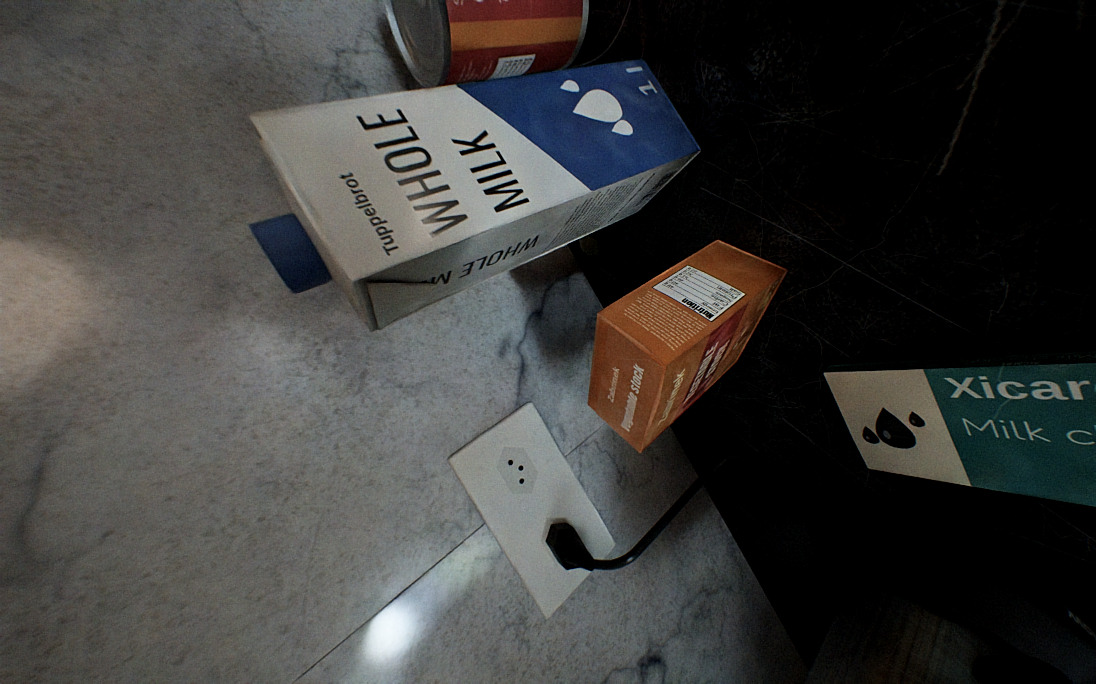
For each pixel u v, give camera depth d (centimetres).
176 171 24.5
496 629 27.8
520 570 28.6
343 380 26.5
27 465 19.4
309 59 29.8
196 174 25.0
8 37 22.2
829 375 21.9
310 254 14.0
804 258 20.8
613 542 32.6
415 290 15.9
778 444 28.9
